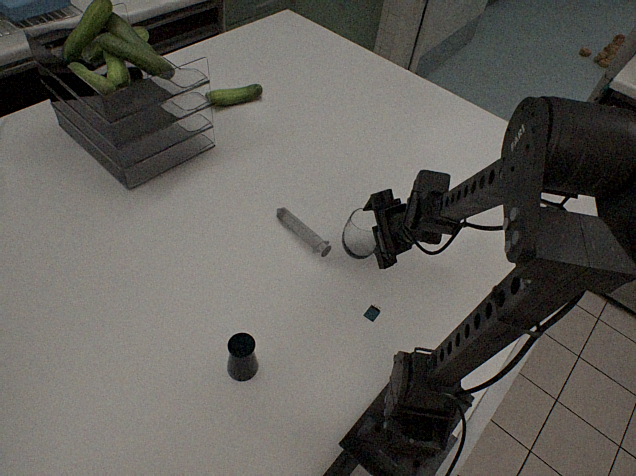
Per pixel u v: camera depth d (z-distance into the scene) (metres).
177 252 0.955
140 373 0.782
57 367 0.773
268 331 0.860
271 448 0.727
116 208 1.015
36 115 1.191
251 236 1.005
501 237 1.085
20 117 1.179
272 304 0.899
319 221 1.055
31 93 1.443
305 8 2.149
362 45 2.718
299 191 1.112
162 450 0.708
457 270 1.005
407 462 0.639
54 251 0.924
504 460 1.554
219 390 0.778
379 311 0.912
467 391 0.527
